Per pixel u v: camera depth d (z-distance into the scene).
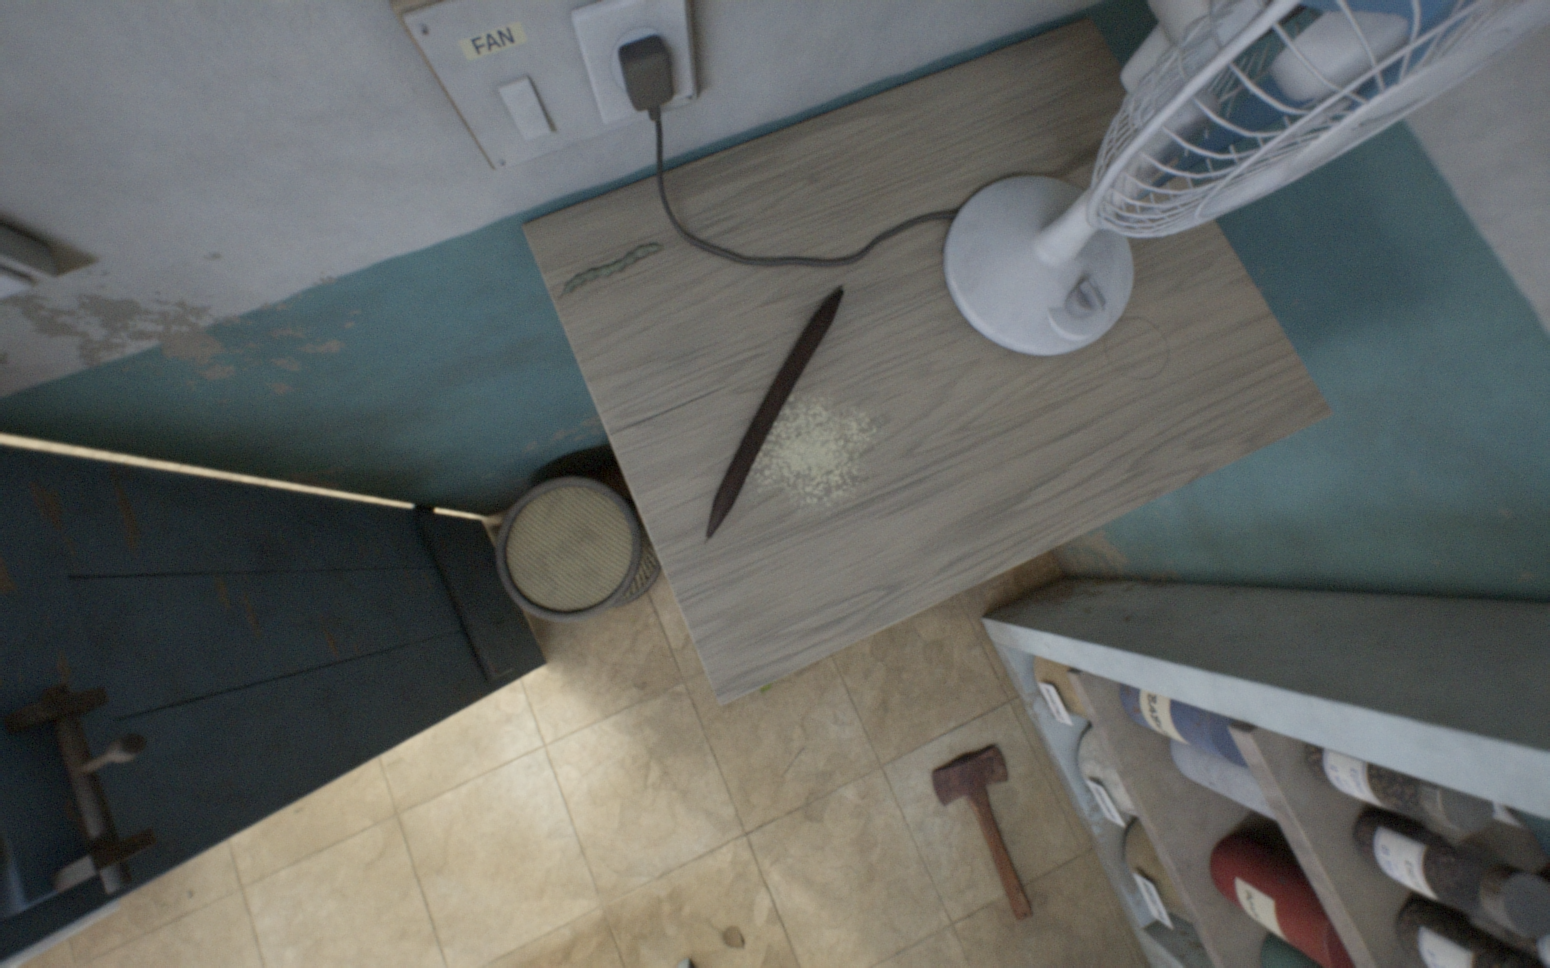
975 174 0.560
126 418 0.560
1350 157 0.627
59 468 0.555
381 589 0.942
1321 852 0.711
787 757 1.436
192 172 0.368
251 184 0.392
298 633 0.733
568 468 1.393
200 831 0.516
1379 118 0.273
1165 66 0.291
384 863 1.360
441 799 1.389
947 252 0.530
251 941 1.322
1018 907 1.376
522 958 1.338
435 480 1.084
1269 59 0.660
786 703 1.459
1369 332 0.676
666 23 0.362
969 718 1.470
